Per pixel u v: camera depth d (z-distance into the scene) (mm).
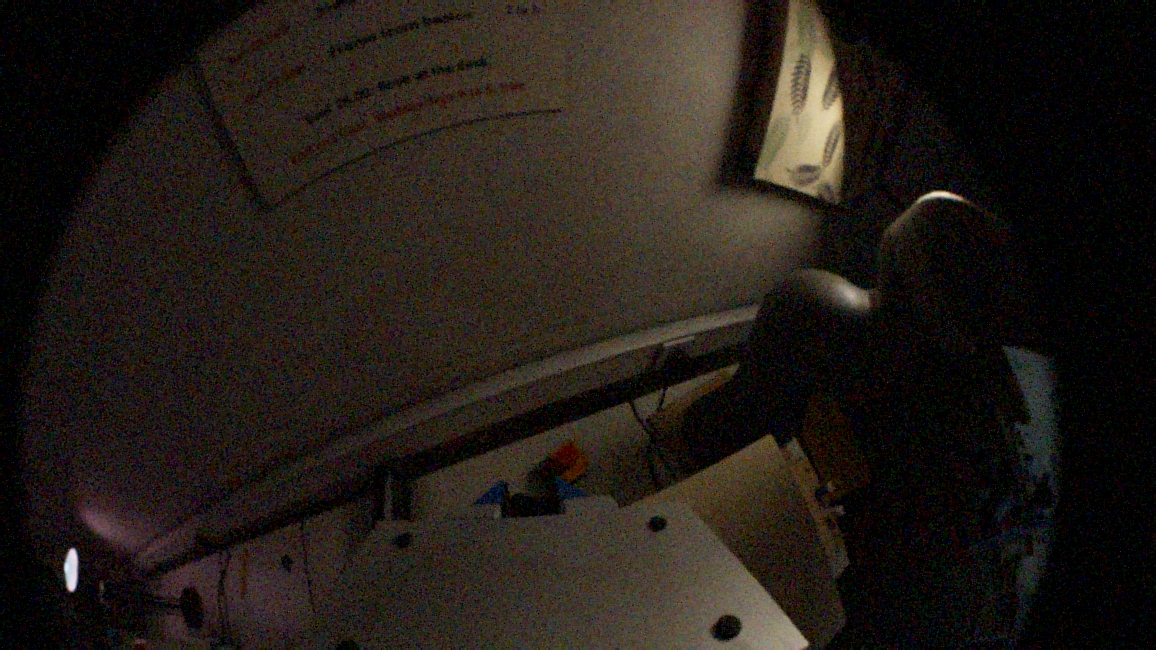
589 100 157
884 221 290
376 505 499
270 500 486
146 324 115
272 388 318
